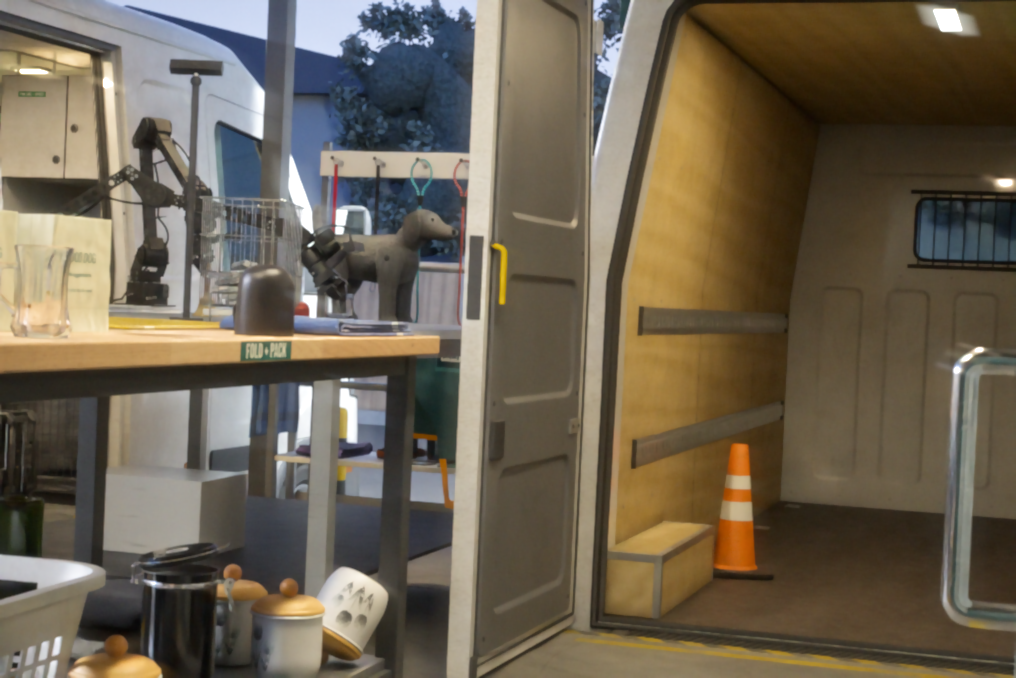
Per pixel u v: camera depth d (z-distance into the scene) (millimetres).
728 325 6982
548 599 4698
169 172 7045
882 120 8323
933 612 5541
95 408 3174
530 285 4443
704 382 6625
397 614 3002
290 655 2752
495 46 4111
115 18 6700
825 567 6426
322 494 3961
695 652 4713
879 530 7626
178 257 7065
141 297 5365
